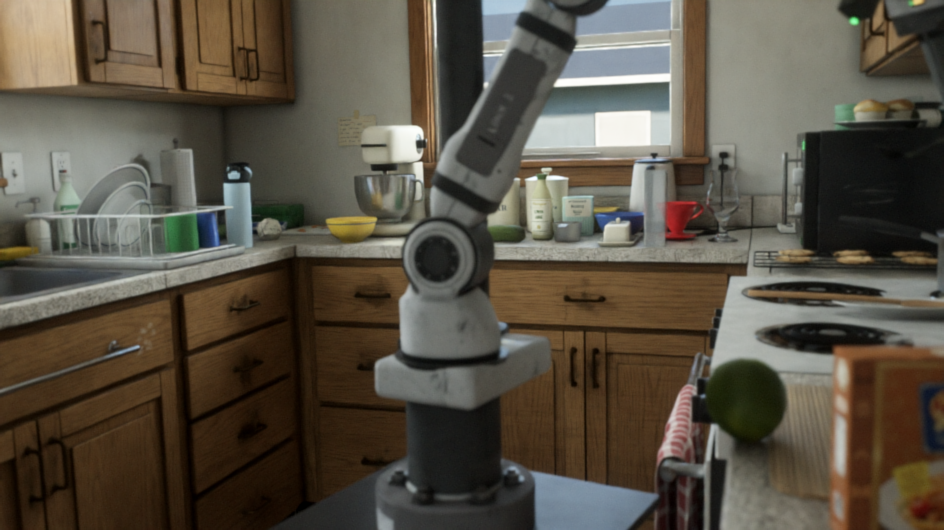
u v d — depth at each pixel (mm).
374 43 3144
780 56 2734
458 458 890
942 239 1461
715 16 2778
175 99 2893
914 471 570
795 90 2733
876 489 574
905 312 1304
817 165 2024
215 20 2762
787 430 811
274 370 2558
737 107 2793
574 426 2447
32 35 2255
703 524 1413
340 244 2602
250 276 2437
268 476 2535
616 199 2930
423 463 901
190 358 2178
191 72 2645
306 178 3297
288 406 2637
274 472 2566
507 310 2464
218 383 2293
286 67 3174
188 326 2168
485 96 862
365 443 2659
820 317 1346
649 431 2386
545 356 983
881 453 571
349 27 3166
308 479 2761
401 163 2968
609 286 2366
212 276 2246
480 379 861
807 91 2723
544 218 2568
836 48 2682
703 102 2807
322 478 2722
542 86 847
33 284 2149
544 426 2477
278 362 2578
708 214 2844
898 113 2051
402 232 2777
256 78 2942
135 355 1985
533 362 958
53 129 2566
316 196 3294
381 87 3158
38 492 1722
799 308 1423
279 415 2588
